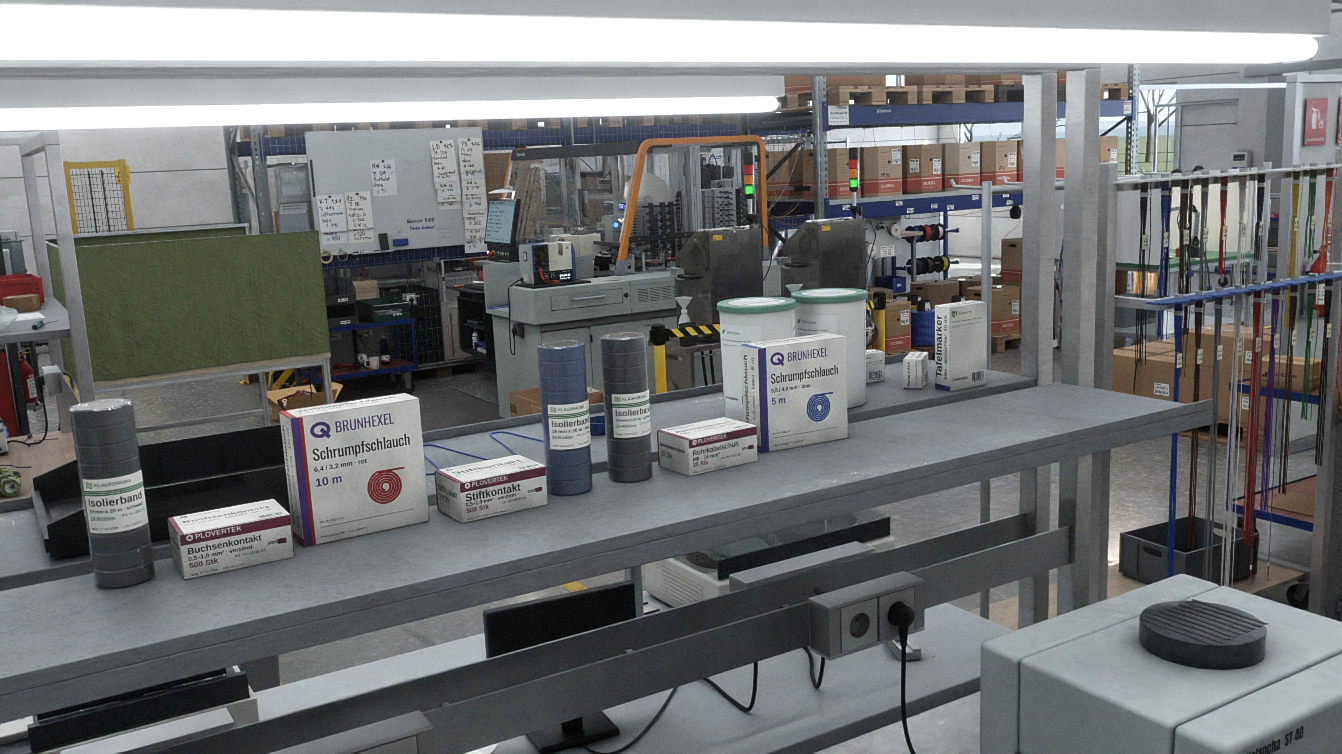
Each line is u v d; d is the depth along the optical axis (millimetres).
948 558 2065
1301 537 5326
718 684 2124
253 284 6439
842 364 1689
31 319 3723
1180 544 4669
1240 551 4397
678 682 1669
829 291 1935
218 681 1880
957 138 19081
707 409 1950
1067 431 1694
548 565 1230
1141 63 16008
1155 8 1222
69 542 1319
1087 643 1442
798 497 1392
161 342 6226
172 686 1862
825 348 1671
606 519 1378
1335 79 6449
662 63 1506
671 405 1994
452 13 836
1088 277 1986
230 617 1125
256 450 1659
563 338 7643
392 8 813
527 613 1897
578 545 1245
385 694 1548
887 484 1464
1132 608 1543
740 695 2077
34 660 1044
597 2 892
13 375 6428
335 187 9614
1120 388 7577
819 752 1867
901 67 1712
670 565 2457
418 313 10195
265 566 1267
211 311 6338
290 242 6510
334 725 1517
